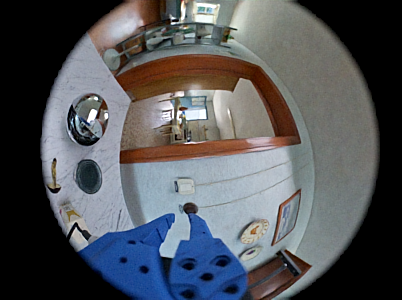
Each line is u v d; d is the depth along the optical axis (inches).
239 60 26.38
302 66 13.17
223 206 13.87
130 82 23.50
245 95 76.00
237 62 26.86
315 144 20.71
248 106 75.91
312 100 17.31
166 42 30.33
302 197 16.78
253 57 34.22
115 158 7.50
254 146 16.34
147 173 13.17
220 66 29.76
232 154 15.35
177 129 104.60
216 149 15.15
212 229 12.41
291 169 17.87
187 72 31.27
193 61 25.54
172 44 22.79
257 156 16.85
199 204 13.44
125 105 9.17
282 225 13.25
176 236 10.86
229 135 135.41
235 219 13.44
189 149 14.72
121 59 14.62
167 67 25.25
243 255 10.25
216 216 13.24
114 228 2.87
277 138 18.41
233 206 14.07
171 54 23.02
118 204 5.66
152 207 11.79
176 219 12.04
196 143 15.16
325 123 13.64
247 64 27.38
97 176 3.33
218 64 28.54
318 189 16.16
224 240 11.84
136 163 13.11
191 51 25.00
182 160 14.66
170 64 24.17
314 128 20.31
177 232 11.21
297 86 22.63
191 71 30.79
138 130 57.18
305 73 14.01
